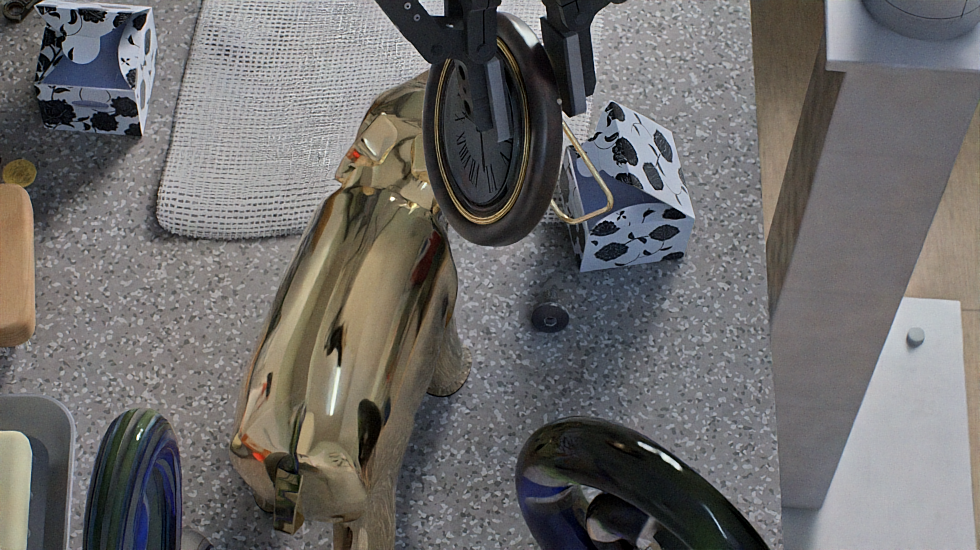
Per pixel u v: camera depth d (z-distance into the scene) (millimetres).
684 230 1184
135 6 1222
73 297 1186
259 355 1001
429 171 898
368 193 1039
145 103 1246
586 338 1183
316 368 981
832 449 2007
